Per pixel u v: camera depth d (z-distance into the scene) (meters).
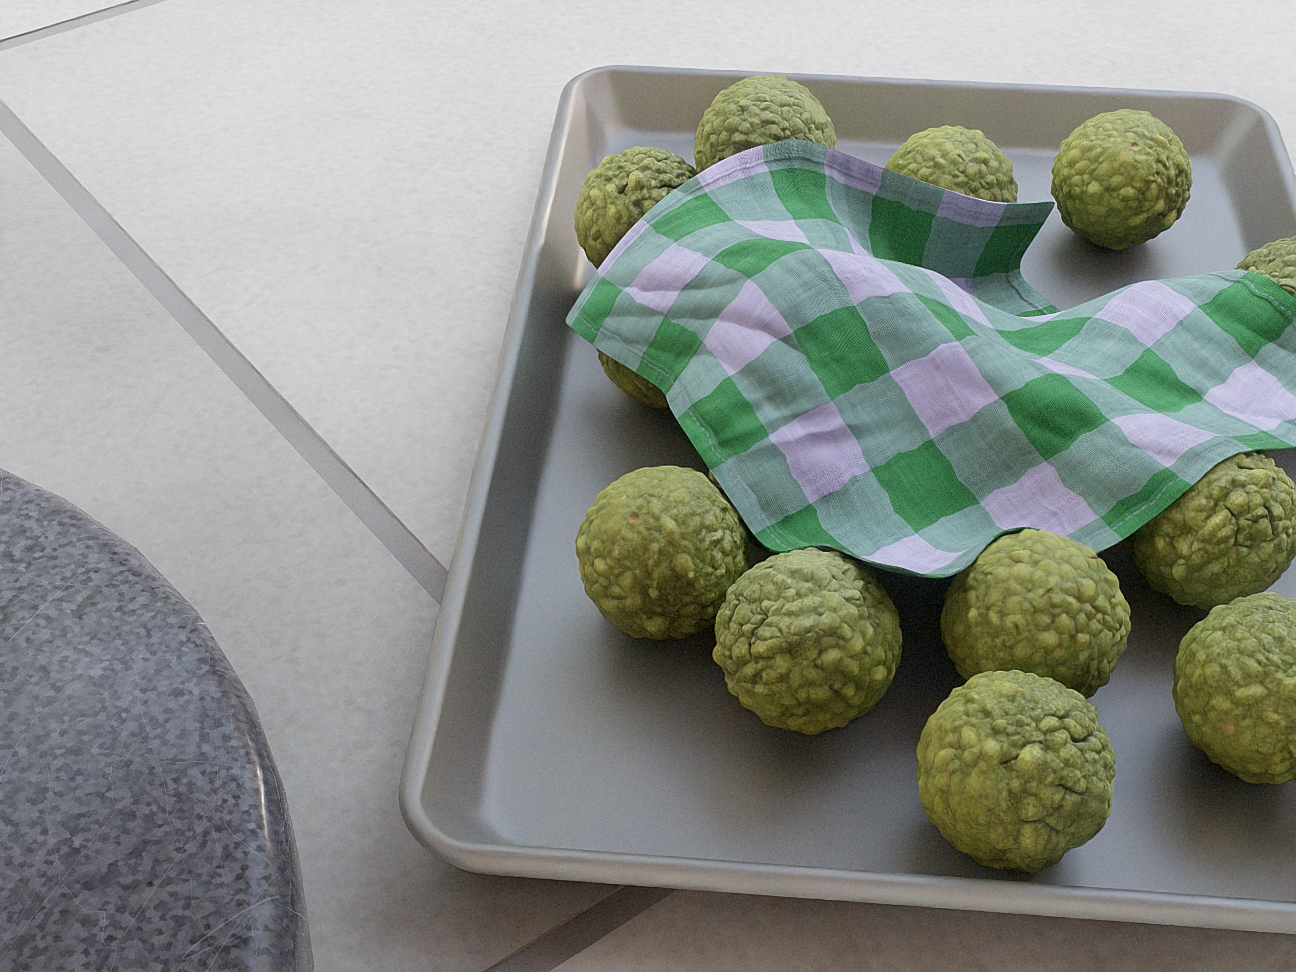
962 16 0.924
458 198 0.795
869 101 0.824
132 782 0.484
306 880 0.525
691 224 0.663
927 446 0.601
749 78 0.770
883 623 0.538
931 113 0.823
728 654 0.543
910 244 0.721
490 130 0.838
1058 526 0.588
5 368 0.703
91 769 0.486
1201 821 0.541
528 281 0.703
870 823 0.539
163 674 0.515
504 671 0.583
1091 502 0.585
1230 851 0.532
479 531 0.599
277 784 0.496
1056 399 0.595
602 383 0.696
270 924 0.457
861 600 0.536
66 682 0.510
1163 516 0.577
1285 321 0.632
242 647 0.593
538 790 0.548
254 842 0.474
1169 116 0.815
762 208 0.677
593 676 0.583
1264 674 0.516
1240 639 0.523
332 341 0.717
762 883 0.495
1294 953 0.508
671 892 0.523
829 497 0.585
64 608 0.533
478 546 0.595
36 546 0.554
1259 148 0.790
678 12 0.926
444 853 0.502
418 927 0.513
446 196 0.796
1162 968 0.504
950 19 0.922
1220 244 0.769
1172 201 0.736
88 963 0.441
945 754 0.502
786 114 0.692
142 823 0.474
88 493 0.649
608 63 0.886
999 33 0.911
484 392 0.693
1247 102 0.809
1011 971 0.503
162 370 0.703
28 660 0.515
